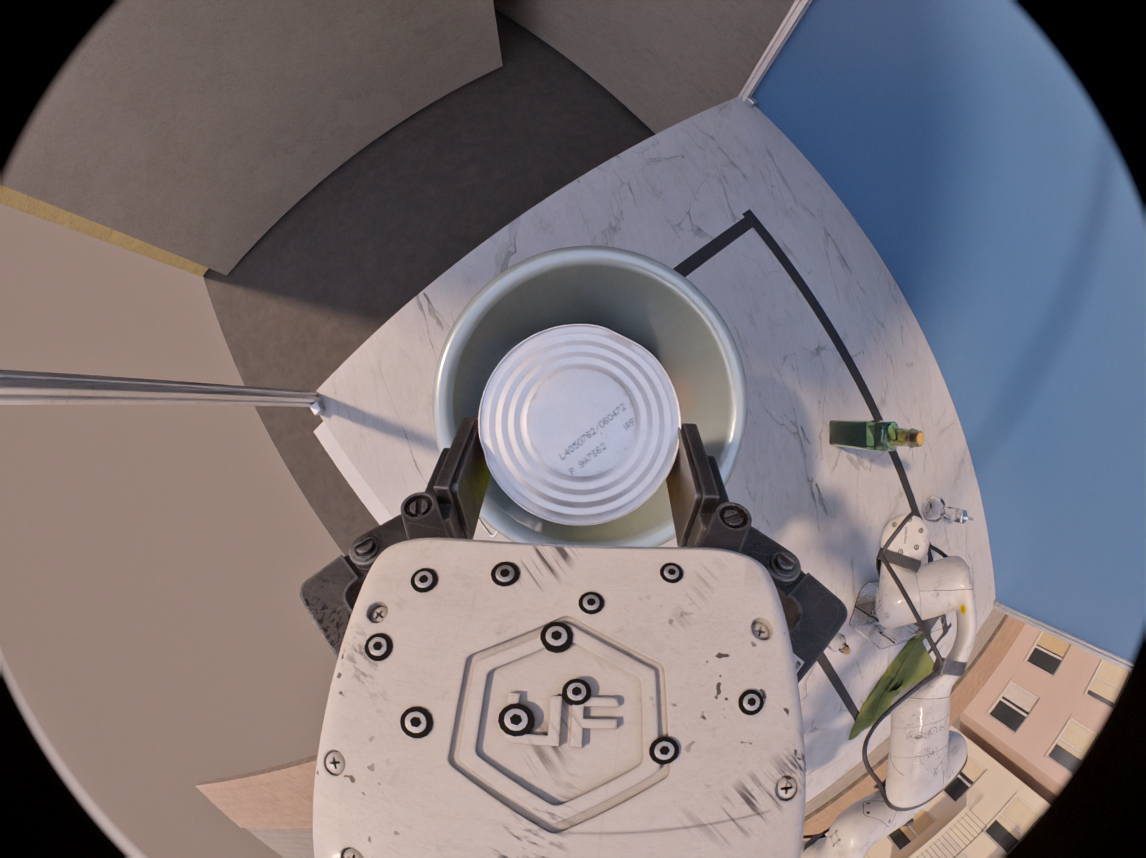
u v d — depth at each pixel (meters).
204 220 0.962
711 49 0.765
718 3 0.590
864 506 0.617
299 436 1.350
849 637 0.626
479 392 0.411
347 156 1.286
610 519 0.137
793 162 0.595
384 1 0.674
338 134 1.139
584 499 0.139
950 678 0.229
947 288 0.483
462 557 0.083
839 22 0.280
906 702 0.257
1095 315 0.171
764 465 0.608
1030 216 0.225
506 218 1.347
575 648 0.067
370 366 0.588
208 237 1.045
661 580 0.078
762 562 0.101
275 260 1.324
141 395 0.225
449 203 1.340
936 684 0.237
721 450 0.338
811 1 0.278
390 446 0.592
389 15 0.746
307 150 1.098
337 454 0.593
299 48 0.653
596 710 0.057
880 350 0.609
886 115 0.360
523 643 0.067
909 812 0.187
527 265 0.322
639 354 0.146
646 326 0.436
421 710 0.054
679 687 0.059
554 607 0.073
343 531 1.365
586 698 0.057
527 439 0.141
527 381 0.144
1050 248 0.216
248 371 1.335
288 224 1.320
